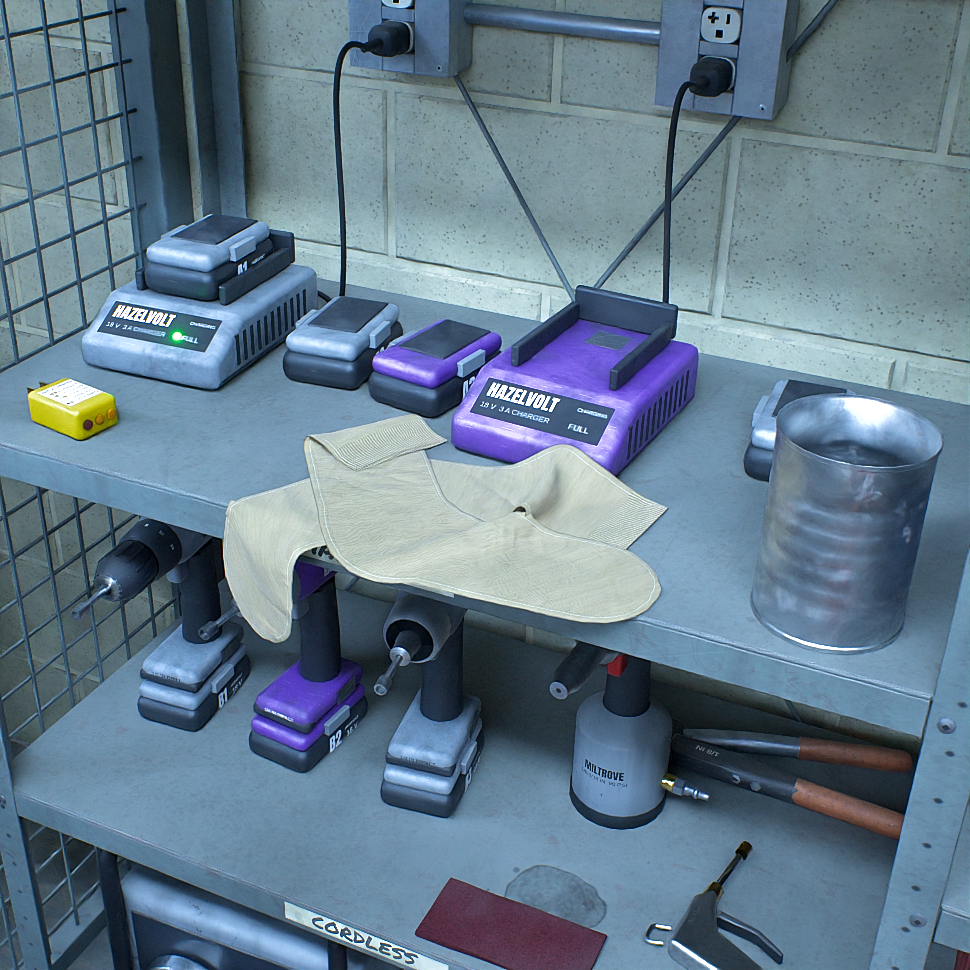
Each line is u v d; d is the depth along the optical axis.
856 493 0.775
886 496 0.775
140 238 1.416
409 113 1.295
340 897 1.154
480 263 1.335
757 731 1.364
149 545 1.220
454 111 1.274
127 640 1.561
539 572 0.898
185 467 1.021
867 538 0.789
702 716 1.382
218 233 1.188
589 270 1.288
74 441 1.054
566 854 1.205
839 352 1.218
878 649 0.834
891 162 1.125
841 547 0.793
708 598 0.881
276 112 1.359
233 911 1.320
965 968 1.018
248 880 1.169
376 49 1.169
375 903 1.149
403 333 1.264
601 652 1.076
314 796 1.263
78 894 1.785
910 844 0.847
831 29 1.098
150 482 1.000
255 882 1.166
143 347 1.140
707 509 0.985
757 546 0.941
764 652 0.831
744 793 1.282
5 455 1.052
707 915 1.118
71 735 1.331
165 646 1.353
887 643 0.836
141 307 1.166
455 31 1.194
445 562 0.903
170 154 1.396
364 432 1.048
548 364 1.067
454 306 1.328
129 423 1.084
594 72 1.199
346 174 1.356
